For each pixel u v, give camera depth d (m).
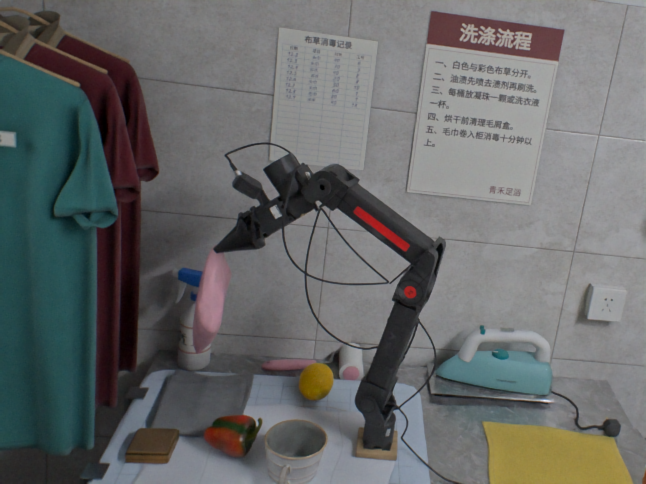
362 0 1.583
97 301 1.450
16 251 1.266
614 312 1.844
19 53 1.278
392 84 1.644
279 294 1.772
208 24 1.566
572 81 1.686
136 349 1.636
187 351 1.694
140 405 1.540
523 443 1.627
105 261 1.442
